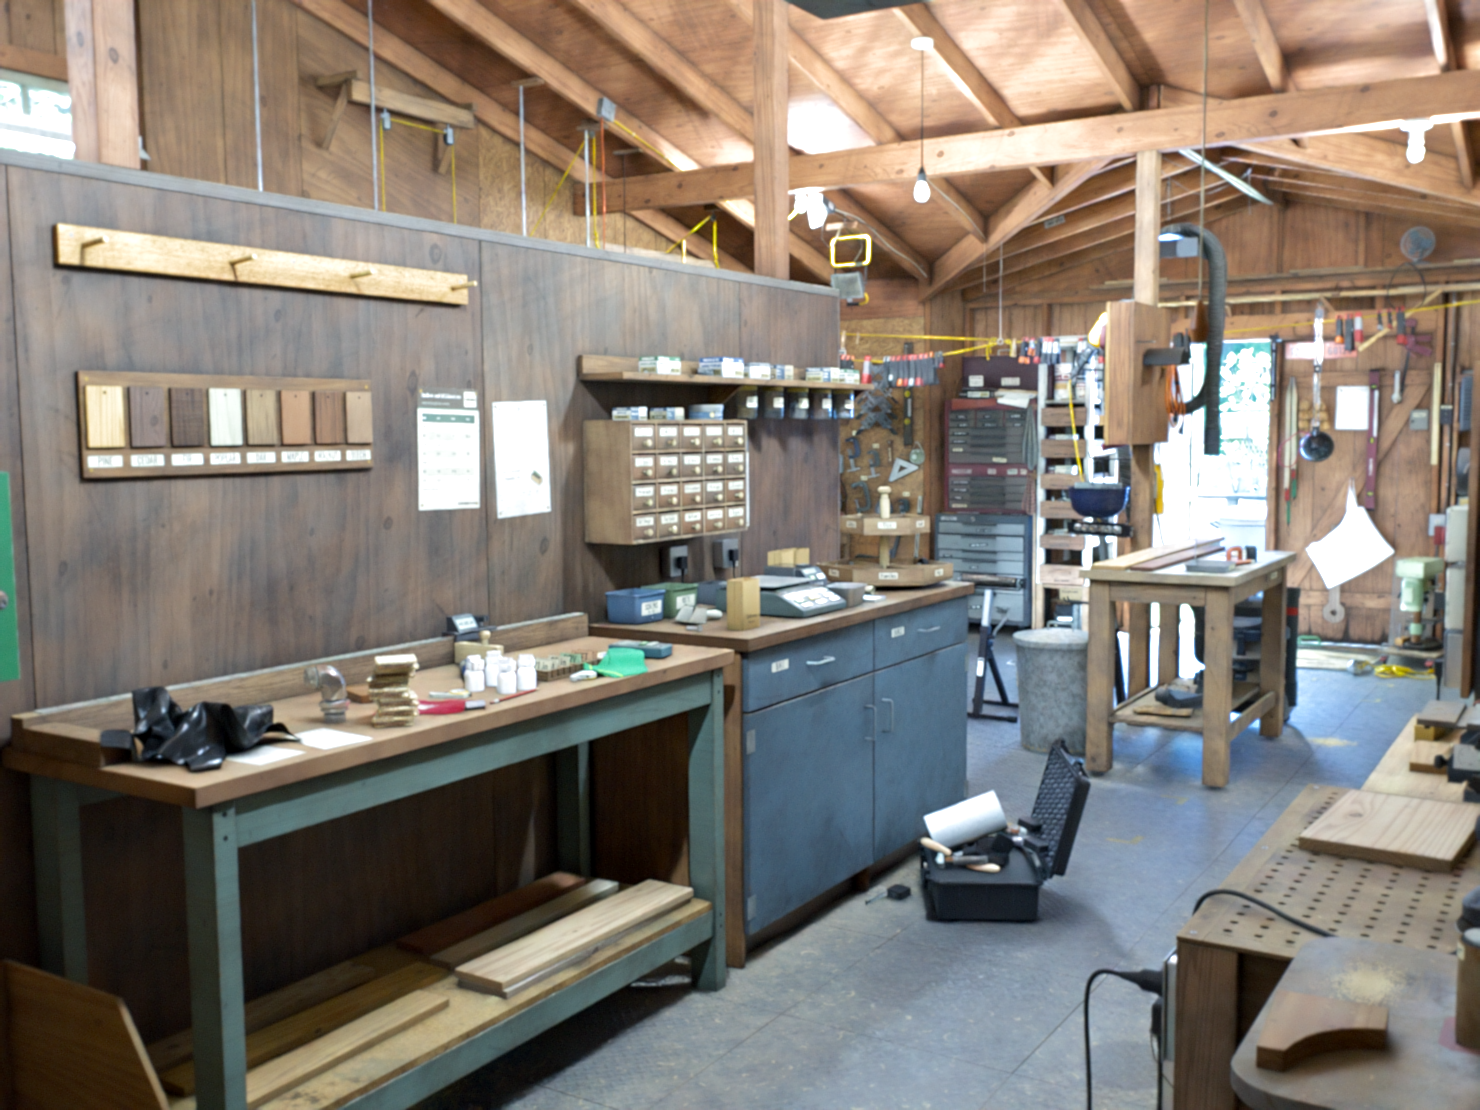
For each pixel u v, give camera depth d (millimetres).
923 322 9639
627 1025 3391
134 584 2727
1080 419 9093
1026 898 4059
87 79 2633
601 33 6714
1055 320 9946
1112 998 3529
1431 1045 1162
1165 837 4907
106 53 2636
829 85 6748
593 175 7768
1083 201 8001
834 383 4781
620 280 3997
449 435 3440
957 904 4073
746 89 7118
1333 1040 1151
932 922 4081
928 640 4612
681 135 7783
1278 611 6312
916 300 9653
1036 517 9524
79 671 2637
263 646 2994
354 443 3168
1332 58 6116
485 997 2976
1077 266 9829
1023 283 10050
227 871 2292
